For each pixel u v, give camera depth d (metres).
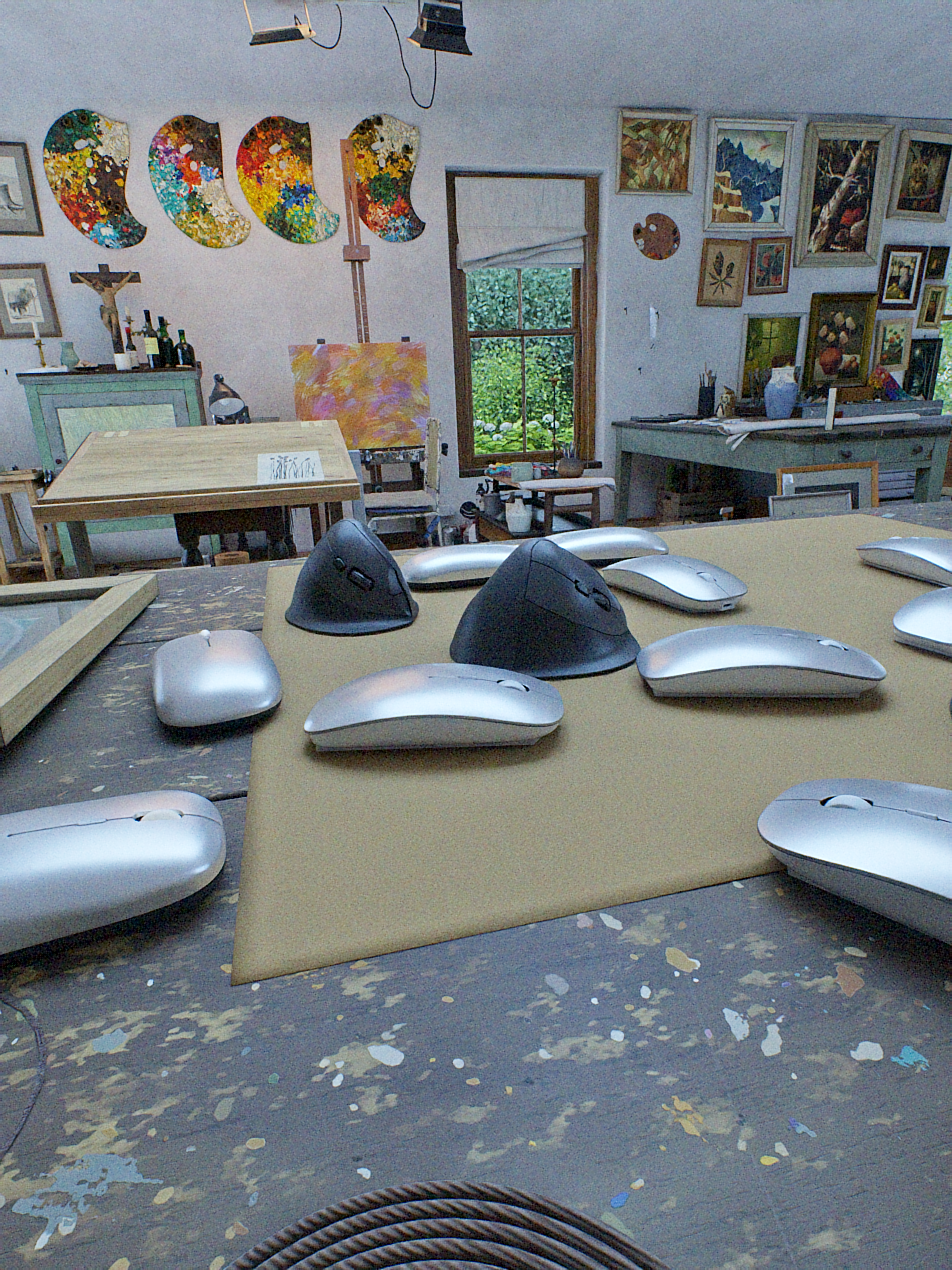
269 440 2.081
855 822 0.208
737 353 5.463
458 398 5.197
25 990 0.189
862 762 0.282
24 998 0.187
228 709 0.325
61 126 4.073
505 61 4.032
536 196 4.850
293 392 4.326
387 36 3.701
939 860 0.187
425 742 0.299
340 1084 0.160
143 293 4.431
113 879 0.203
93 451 1.970
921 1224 0.129
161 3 3.306
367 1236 0.128
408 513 4.019
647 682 0.350
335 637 0.454
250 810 0.267
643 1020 0.173
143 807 0.230
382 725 0.295
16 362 4.382
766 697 0.343
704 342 5.375
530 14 3.550
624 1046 0.166
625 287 5.113
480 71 4.131
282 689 0.377
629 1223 0.131
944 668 0.367
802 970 0.185
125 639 0.468
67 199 4.186
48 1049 0.172
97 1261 0.129
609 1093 0.155
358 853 0.240
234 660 0.350
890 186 5.351
